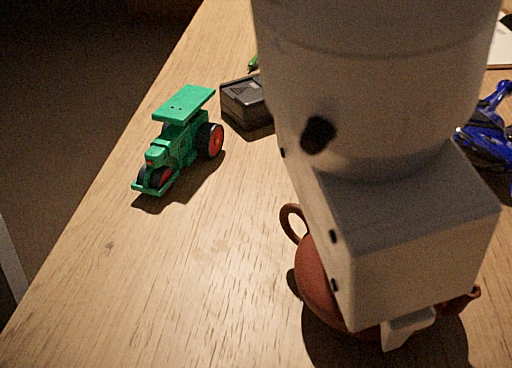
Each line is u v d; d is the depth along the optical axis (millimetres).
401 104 161
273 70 174
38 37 2622
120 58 2421
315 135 167
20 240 1406
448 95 165
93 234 402
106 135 1857
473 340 327
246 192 449
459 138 456
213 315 340
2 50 2478
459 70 159
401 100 159
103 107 2028
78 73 2280
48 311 340
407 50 145
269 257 384
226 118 554
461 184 200
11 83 2189
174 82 624
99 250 388
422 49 146
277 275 370
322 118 171
